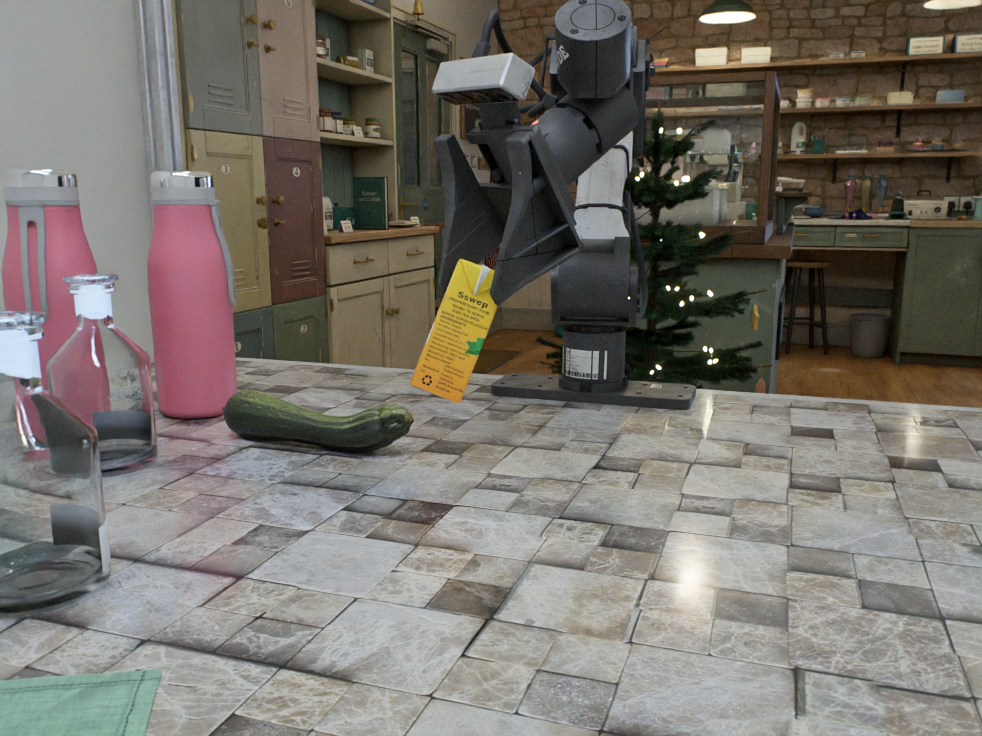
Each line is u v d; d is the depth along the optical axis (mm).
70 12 894
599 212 857
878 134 5807
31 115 857
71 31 897
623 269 796
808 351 5879
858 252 5943
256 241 2897
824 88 5866
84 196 928
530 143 606
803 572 461
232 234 2778
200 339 763
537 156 610
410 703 343
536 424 761
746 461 654
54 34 877
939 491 587
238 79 2755
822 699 345
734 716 334
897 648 384
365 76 3997
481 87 613
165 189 742
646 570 464
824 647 385
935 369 5267
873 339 5591
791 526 526
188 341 759
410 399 854
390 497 577
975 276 5170
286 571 464
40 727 326
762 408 816
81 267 693
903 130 5758
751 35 5957
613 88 657
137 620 410
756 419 776
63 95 893
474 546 496
